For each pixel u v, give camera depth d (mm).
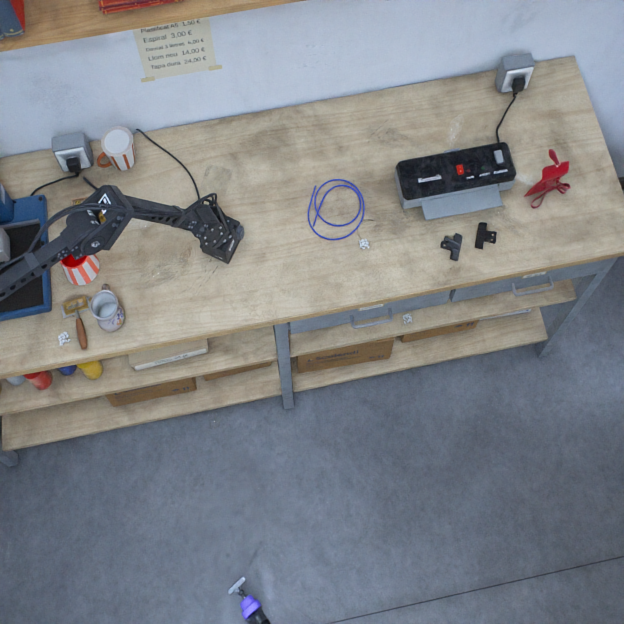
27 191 2262
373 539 2771
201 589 2712
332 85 2345
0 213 2142
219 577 2726
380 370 2826
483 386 2972
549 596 2700
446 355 2846
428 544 2764
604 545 2761
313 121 2345
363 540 2769
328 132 2331
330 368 2830
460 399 2954
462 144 2315
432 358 2842
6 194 2154
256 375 2821
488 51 2354
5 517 2802
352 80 2343
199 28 2036
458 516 2798
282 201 2247
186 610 2688
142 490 2835
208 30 2048
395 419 2927
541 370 2994
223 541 2770
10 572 2734
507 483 2840
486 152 2212
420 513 2802
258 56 2173
